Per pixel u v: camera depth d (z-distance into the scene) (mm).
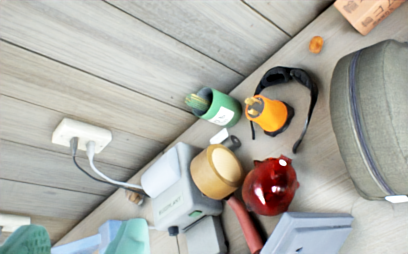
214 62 779
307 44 714
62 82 734
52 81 727
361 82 453
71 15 616
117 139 934
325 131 631
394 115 425
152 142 977
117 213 1090
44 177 1010
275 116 675
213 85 838
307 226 422
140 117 877
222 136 773
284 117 683
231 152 730
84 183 1080
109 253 140
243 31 722
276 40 760
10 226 1133
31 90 734
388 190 469
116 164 1028
